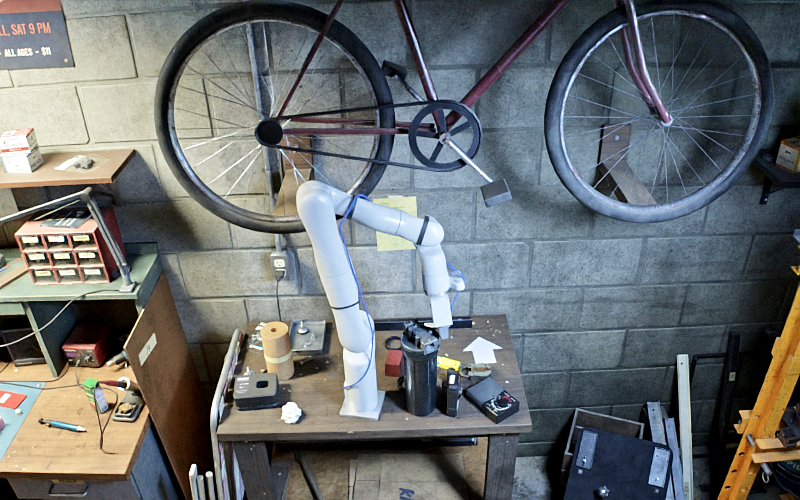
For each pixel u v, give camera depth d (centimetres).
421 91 195.7
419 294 235.7
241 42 186.5
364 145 204.7
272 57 189.6
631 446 239.7
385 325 232.6
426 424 195.5
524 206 217.4
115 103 195.0
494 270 230.7
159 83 158.2
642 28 186.4
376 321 238.1
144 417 204.8
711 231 224.0
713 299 240.1
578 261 229.5
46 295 200.9
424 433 195.2
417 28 185.7
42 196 211.0
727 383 250.6
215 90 194.0
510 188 214.3
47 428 200.5
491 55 190.2
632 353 253.1
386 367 212.0
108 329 230.6
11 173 189.8
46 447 193.7
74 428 198.4
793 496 253.3
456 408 195.0
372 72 158.1
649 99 168.4
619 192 190.2
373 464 251.0
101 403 204.6
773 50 189.9
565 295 237.3
